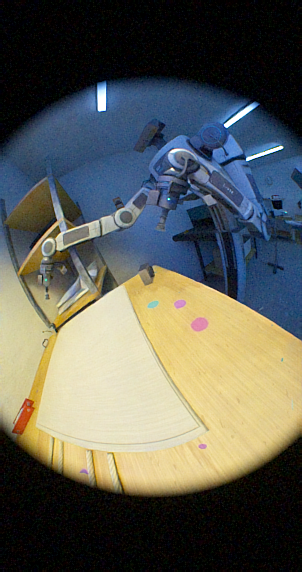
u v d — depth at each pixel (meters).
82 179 0.589
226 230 0.401
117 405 0.055
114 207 0.981
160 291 0.241
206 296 0.166
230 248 0.446
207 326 0.121
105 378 0.097
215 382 0.056
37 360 0.136
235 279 0.521
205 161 0.115
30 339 0.162
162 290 0.241
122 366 0.110
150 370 0.096
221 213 0.360
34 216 0.214
